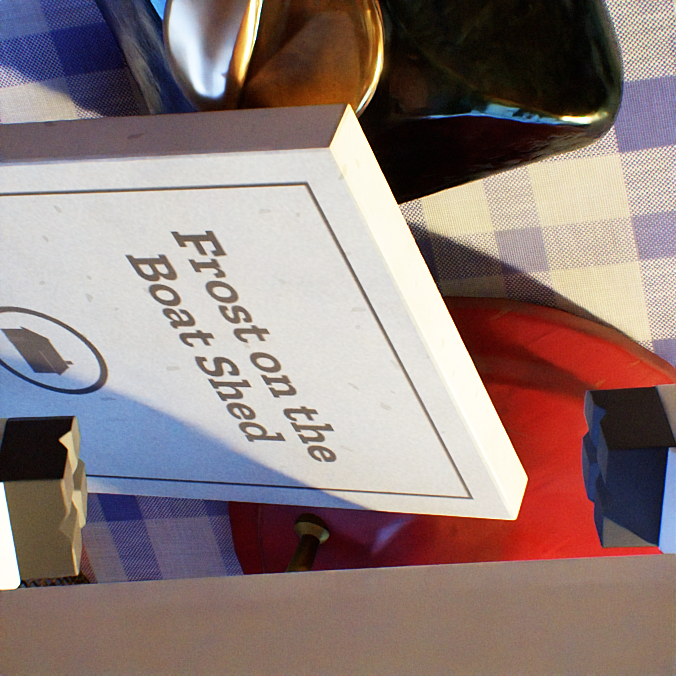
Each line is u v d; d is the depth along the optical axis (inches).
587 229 16.98
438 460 16.29
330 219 13.76
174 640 7.09
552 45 14.72
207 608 7.25
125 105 17.71
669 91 16.04
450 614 7.17
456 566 7.49
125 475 18.63
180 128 13.94
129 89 17.60
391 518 17.97
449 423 15.70
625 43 15.92
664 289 17.07
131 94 17.62
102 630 7.15
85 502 9.45
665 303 17.15
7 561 8.85
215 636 7.10
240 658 6.99
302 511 18.54
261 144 13.39
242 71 14.02
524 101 14.70
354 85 13.89
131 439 17.91
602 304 17.33
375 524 18.09
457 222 17.34
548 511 17.42
